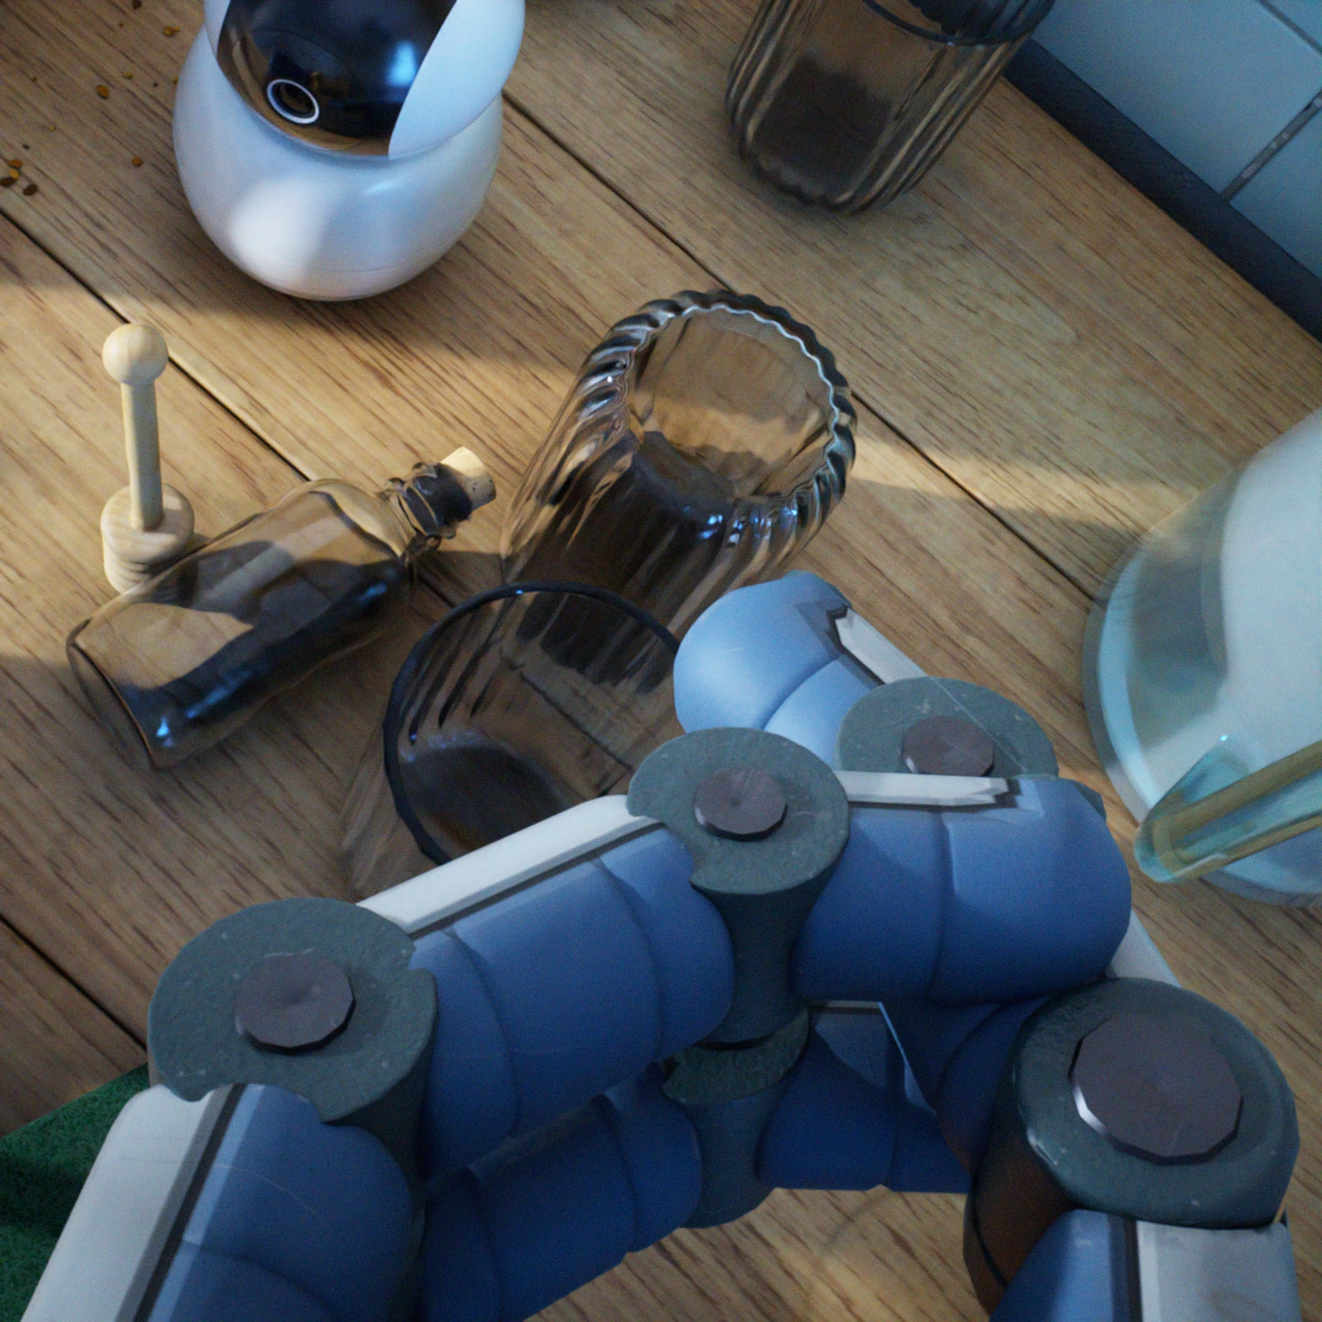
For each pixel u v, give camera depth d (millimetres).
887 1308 482
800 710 149
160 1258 97
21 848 468
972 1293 489
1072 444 595
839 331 588
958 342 598
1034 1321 112
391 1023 110
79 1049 455
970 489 579
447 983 113
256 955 113
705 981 121
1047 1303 113
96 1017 458
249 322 536
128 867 473
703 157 598
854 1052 137
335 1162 104
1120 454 598
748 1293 474
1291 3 573
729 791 127
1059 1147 119
